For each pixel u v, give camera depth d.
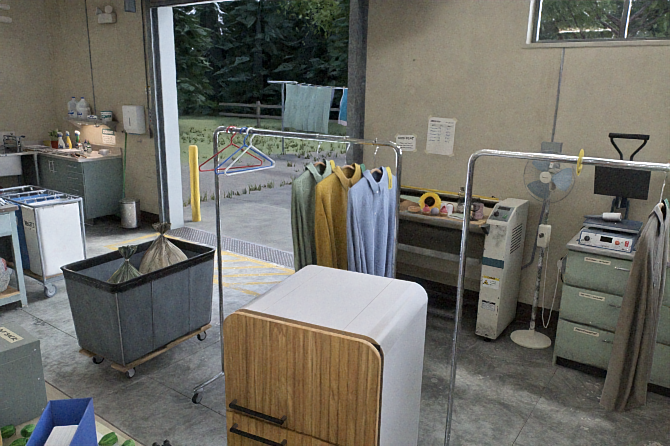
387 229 2.445
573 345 3.473
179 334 3.559
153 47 6.203
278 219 7.391
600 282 3.298
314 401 1.642
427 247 4.070
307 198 2.446
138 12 6.288
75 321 3.355
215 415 2.983
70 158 6.665
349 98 4.691
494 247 3.717
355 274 2.071
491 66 4.018
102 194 6.906
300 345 1.616
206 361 3.563
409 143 4.548
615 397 1.790
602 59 3.579
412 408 1.992
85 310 3.260
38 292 4.663
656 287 1.785
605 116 3.637
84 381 3.293
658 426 2.963
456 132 4.284
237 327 1.707
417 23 4.294
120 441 1.355
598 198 3.765
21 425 1.412
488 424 2.953
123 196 6.971
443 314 3.999
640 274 1.620
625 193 3.447
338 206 2.393
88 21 6.908
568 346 3.493
